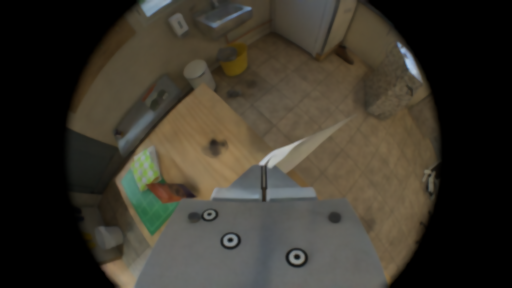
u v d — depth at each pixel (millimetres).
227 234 57
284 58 1673
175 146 560
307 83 1577
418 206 1141
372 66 1551
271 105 1555
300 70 1620
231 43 1468
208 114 574
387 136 1377
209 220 64
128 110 1215
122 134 1140
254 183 105
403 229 1125
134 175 531
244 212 68
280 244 52
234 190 91
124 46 724
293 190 88
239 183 106
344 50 1483
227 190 91
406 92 864
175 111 592
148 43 887
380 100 1178
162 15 760
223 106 575
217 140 549
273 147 1465
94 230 1164
